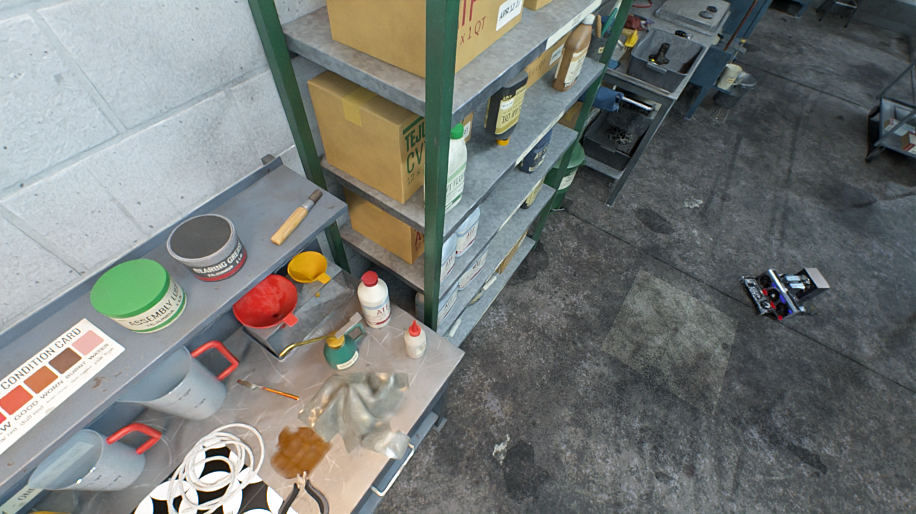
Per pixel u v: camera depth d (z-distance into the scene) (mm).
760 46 4604
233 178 904
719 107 3747
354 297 1235
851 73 4400
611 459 1858
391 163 918
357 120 874
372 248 1314
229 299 742
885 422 2078
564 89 1370
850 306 2504
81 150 636
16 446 577
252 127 877
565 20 924
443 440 1844
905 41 5055
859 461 1950
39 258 663
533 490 1756
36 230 640
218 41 726
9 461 565
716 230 2795
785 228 2867
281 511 889
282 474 943
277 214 869
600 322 2282
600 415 1973
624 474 1825
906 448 2008
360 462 971
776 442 1969
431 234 908
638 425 1960
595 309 2330
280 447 975
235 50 760
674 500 1780
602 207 2831
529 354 2129
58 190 636
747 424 2009
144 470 924
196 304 730
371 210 1188
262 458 953
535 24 898
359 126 887
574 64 1297
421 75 726
